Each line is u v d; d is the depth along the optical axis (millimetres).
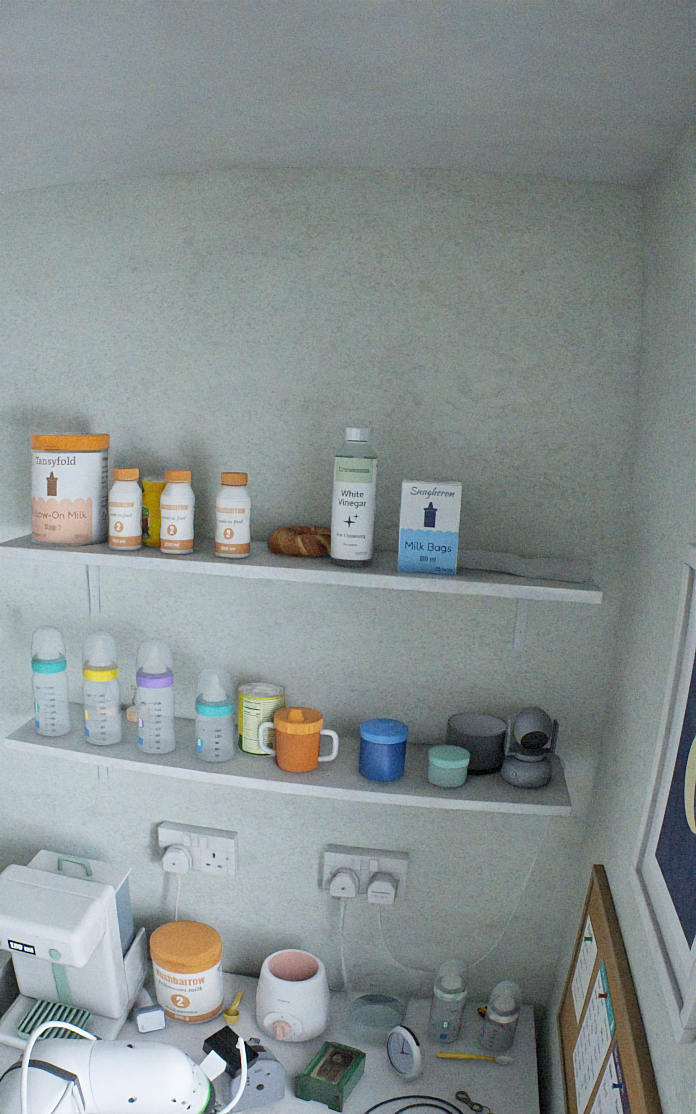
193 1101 821
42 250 1260
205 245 1223
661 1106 632
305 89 844
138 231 1232
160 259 1237
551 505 1227
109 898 1214
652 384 1082
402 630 1297
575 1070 980
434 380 1216
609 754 1207
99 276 1256
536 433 1209
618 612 1242
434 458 1239
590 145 957
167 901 1467
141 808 1432
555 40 652
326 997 1288
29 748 1215
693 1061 587
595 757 1292
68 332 1281
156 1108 777
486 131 956
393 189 1166
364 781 1176
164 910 1473
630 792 1036
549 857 1338
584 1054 951
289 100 882
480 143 1009
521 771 1158
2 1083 709
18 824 1487
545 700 1286
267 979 1264
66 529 1174
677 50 620
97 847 1466
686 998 611
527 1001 1405
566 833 1325
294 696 1344
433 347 1207
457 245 1170
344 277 1204
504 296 1176
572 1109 940
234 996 1387
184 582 1334
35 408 1315
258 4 616
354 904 1408
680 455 926
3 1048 1141
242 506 1128
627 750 1088
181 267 1235
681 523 911
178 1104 787
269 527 1296
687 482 891
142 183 1215
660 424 1032
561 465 1213
